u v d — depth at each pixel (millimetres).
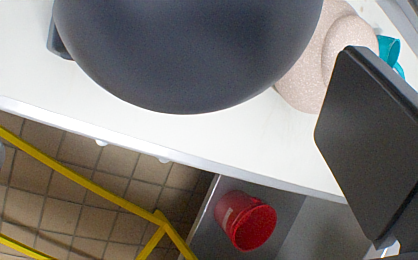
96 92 199
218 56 81
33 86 177
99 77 95
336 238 1265
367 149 64
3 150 74
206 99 96
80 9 77
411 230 52
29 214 1051
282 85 238
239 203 1077
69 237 1159
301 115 299
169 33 75
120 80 90
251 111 267
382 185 59
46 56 176
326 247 1289
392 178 56
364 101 64
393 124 55
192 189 1392
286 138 298
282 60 94
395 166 55
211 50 79
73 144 1075
